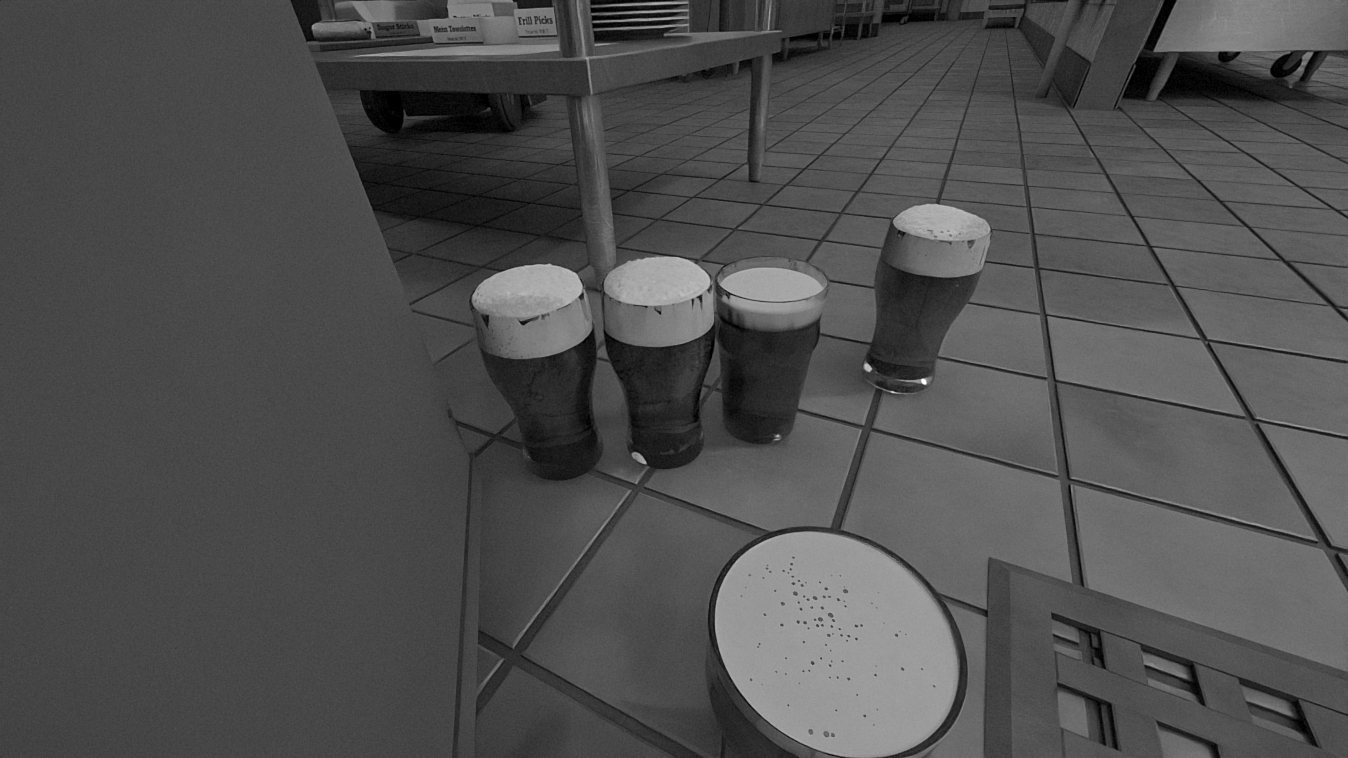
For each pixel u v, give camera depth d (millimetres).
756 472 436
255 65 189
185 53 148
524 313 329
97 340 102
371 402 235
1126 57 1659
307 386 180
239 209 160
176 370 121
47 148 99
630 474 439
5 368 84
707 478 432
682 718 286
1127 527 377
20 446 84
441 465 329
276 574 143
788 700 152
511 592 353
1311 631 312
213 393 132
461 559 332
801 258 804
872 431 478
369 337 248
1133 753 261
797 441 465
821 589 180
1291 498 394
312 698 148
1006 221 905
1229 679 287
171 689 103
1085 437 456
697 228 932
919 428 474
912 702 150
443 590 284
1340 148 1226
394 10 1678
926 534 379
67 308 97
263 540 140
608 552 376
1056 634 317
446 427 361
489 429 494
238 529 131
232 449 135
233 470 133
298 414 170
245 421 142
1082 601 327
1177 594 334
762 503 408
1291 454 430
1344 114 1545
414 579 244
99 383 100
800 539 198
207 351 133
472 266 834
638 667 309
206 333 134
